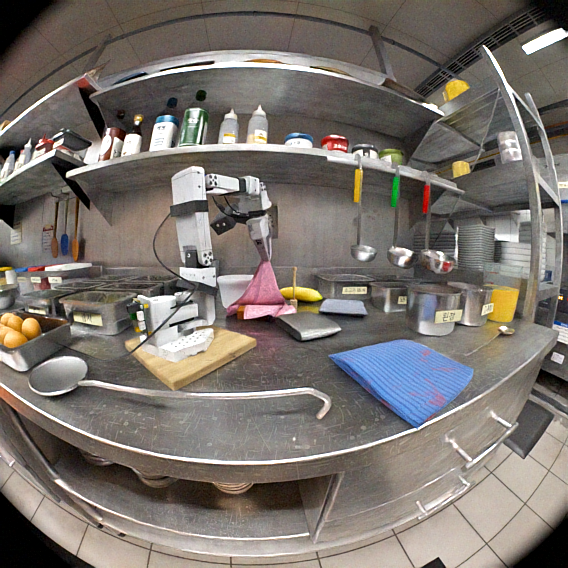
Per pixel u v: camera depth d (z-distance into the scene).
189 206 0.257
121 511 0.158
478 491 0.347
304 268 0.771
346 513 0.166
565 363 0.589
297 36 0.861
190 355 0.245
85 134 0.539
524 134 0.264
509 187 0.452
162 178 0.578
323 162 0.525
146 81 0.372
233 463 0.111
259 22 0.713
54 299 0.257
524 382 0.210
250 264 0.754
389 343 0.304
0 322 0.129
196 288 0.262
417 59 0.877
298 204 0.754
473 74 0.768
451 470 0.205
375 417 0.160
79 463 0.219
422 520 0.336
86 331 0.275
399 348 0.272
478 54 0.508
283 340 0.344
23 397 0.074
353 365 0.234
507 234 1.720
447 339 0.313
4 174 0.264
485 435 0.205
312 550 0.250
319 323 0.368
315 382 0.225
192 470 0.106
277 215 0.712
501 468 0.392
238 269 0.733
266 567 0.223
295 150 0.470
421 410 0.149
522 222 0.476
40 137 0.406
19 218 0.490
